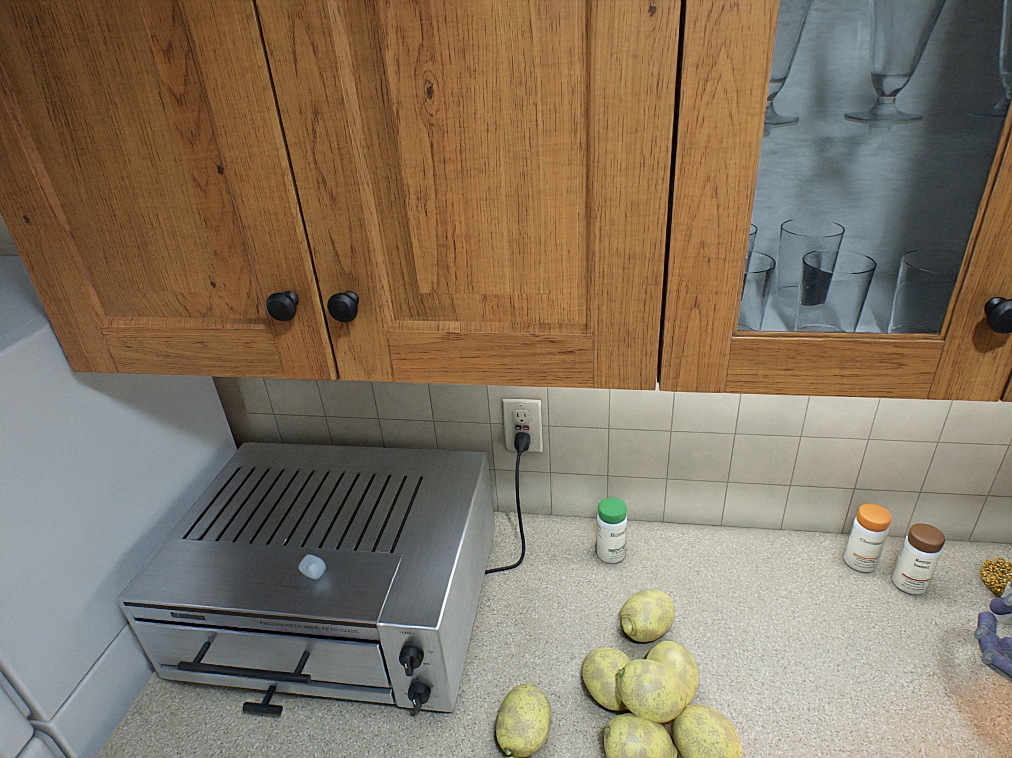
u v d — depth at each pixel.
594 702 0.923
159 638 0.910
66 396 0.865
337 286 0.711
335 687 0.913
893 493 1.111
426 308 0.713
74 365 0.835
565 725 0.896
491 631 1.039
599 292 0.665
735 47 0.532
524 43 0.557
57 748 0.877
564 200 0.626
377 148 0.630
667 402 1.089
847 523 1.160
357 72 0.598
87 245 0.742
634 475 1.181
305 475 1.099
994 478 1.063
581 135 0.595
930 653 0.954
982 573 1.060
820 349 0.658
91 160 0.680
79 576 0.895
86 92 0.642
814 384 0.680
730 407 1.074
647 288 0.654
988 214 0.566
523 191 0.624
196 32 0.594
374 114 0.613
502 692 0.945
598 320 0.681
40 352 0.823
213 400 1.186
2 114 0.668
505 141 0.602
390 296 0.715
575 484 1.214
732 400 1.067
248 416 1.269
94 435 0.915
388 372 0.760
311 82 0.601
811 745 0.850
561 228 0.640
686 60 0.543
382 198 0.657
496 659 0.994
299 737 0.903
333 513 1.011
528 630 1.036
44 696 0.842
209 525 1.005
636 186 0.603
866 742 0.849
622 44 0.544
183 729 0.923
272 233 0.690
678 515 1.213
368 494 1.046
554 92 0.575
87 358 0.825
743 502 1.173
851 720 0.876
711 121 0.564
